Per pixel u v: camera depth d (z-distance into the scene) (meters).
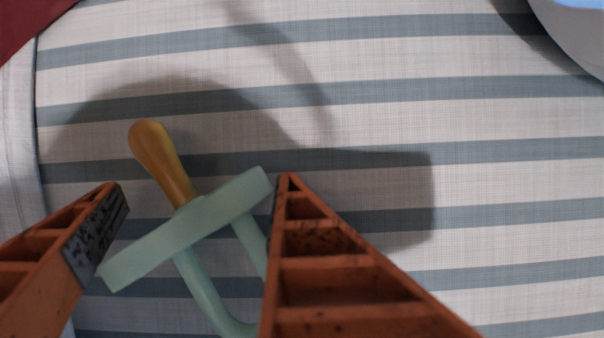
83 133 0.126
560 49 0.115
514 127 0.117
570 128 0.116
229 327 0.100
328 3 0.119
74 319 0.130
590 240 0.117
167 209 0.126
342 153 0.121
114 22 0.124
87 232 0.087
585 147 0.116
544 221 0.118
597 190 0.116
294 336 0.059
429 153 0.119
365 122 0.120
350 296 0.072
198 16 0.122
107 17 0.124
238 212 0.079
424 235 0.121
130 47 0.124
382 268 0.066
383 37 0.118
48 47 0.126
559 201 0.117
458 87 0.118
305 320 0.057
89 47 0.125
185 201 0.099
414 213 0.121
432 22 0.117
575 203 0.117
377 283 0.069
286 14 0.120
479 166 0.119
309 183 0.122
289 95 0.121
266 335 0.054
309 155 0.122
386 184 0.121
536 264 0.119
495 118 0.117
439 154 0.119
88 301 0.129
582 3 0.072
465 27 0.117
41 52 0.126
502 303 0.120
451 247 0.120
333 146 0.121
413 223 0.121
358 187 0.121
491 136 0.118
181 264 0.102
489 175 0.118
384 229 0.121
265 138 0.122
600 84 0.114
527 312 0.120
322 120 0.121
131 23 0.123
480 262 0.120
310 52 0.120
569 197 0.117
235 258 0.125
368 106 0.120
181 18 0.122
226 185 0.079
